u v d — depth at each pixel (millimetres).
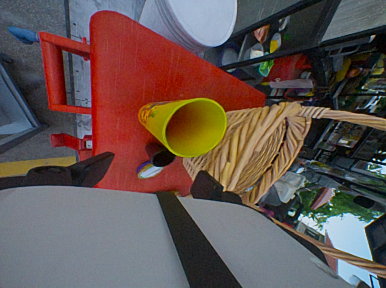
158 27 434
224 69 725
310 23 769
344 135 4233
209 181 95
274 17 510
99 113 165
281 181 774
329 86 757
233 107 331
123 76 162
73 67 480
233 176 128
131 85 172
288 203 863
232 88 297
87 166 63
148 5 409
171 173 295
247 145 123
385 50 482
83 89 523
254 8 581
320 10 678
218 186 86
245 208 55
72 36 448
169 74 196
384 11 312
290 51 467
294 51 457
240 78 999
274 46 716
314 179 2940
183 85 218
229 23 453
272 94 1468
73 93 509
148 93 189
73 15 430
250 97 359
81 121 562
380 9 316
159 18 386
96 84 153
